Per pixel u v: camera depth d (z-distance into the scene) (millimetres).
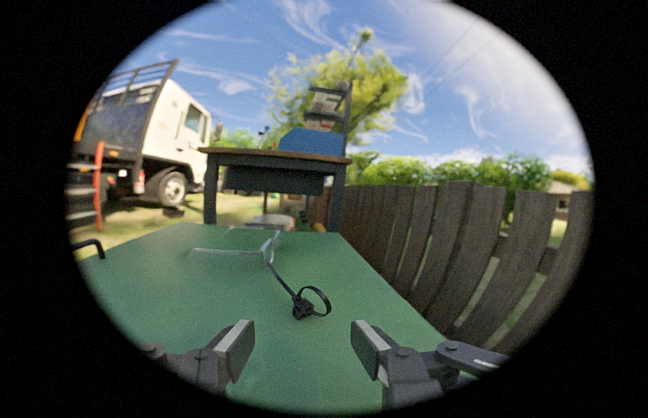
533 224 180
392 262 645
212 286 141
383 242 745
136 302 70
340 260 269
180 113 1733
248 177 674
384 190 811
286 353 75
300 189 730
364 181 6318
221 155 487
